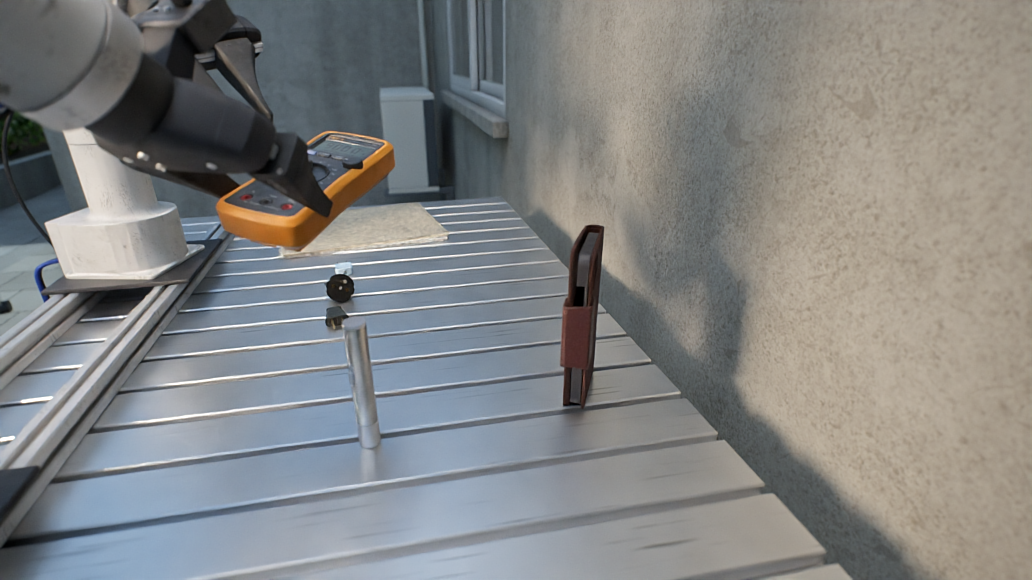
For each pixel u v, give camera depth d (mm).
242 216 431
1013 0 309
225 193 455
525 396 519
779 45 494
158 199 3868
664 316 761
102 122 302
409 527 378
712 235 627
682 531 371
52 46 253
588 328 453
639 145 789
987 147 330
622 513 393
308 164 389
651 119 746
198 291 768
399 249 916
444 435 468
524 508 392
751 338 573
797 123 481
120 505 402
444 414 495
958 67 342
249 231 437
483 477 421
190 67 348
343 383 545
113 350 556
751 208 554
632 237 841
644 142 772
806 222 481
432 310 696
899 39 379
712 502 407
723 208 601
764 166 529
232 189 462
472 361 579
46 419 454
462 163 2769
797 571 342
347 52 3686
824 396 479
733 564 346
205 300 739
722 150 593
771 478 562
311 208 429
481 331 641
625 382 537
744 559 349
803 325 496
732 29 557
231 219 437
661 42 700
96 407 497
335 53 3676
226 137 327
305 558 356
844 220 440
